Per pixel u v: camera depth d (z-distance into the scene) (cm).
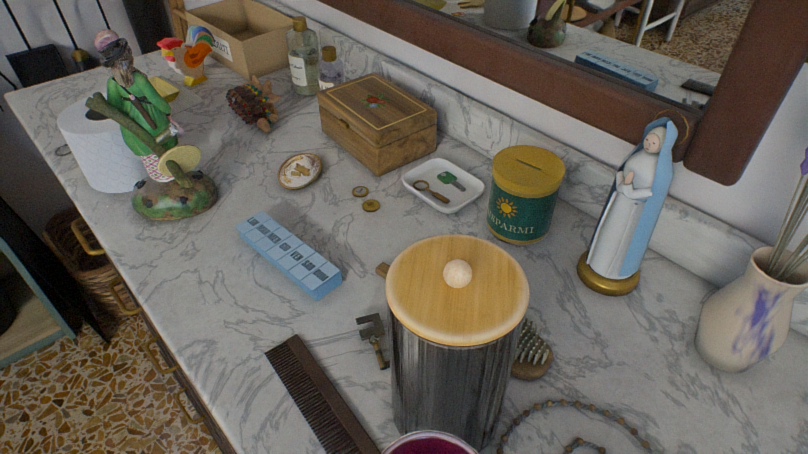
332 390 49.5
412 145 75.6
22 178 165.1
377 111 75.0
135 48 167.5
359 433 46.3
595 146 66.3
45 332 158.5
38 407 148.8
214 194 70.1
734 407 48.3
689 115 53.0
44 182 170.0
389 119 73.3
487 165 76.8
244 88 87.0
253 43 94.0
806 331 53.5
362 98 77.8
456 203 69.8
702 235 57.3
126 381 154.5
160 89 93.7
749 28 44.9
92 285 157.0
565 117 67.8
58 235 171.5
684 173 58.9
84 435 142.5
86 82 97.2
